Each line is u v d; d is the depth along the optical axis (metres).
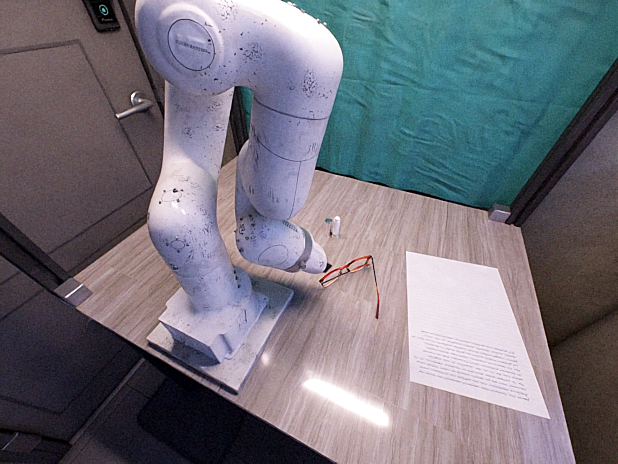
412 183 0.808
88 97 0.703
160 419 1.007
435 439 0.370
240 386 0.402
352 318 0.503
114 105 0.768
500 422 0.385
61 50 0.626
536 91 0.549
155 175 0.963
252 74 0.203
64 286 0.507
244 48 0.187
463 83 0.594
